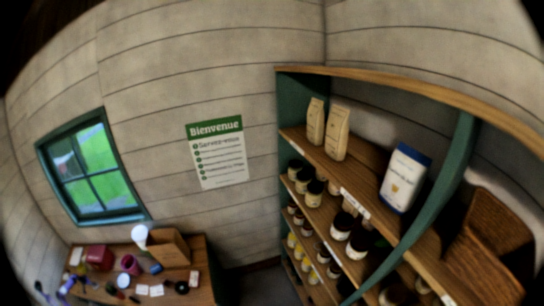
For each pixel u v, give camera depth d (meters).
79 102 0.475
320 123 0.676
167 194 0.913
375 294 0.393
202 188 0.985
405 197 0.329
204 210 1.060
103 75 0.501
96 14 0.318
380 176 0.512
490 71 0.164
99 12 0.323
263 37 0.735
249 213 1.207
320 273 0.754
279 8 0.682
